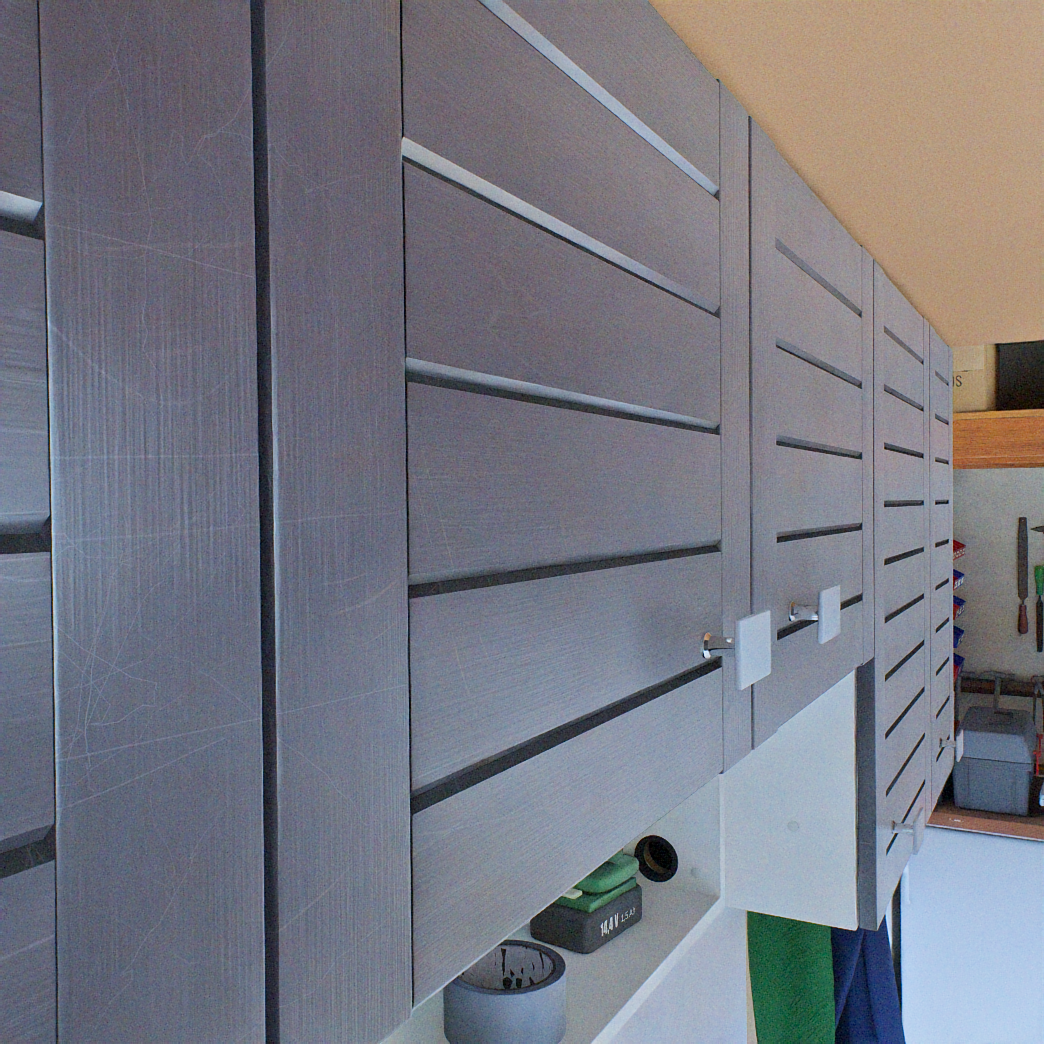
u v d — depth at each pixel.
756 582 0.671
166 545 0.237
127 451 0.227
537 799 0.400
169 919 0.238
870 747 1.065
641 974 0.944
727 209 0.615
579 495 0.434
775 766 1.111
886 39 0.575
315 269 0.283
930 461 1.457
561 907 1.008
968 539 3.794
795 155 0.764
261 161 0.268
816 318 0.826
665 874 1.158
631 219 0.484
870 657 1.038
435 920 0.336
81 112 0.217
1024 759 3.061
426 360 0.332
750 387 0.663
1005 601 3.740
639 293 0.493
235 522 0.256
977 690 3.776
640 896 1.059
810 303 0.808
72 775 0.215
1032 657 3.702
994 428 2.664
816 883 1.093
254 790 0.262
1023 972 3.170
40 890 0.209
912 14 0.546
